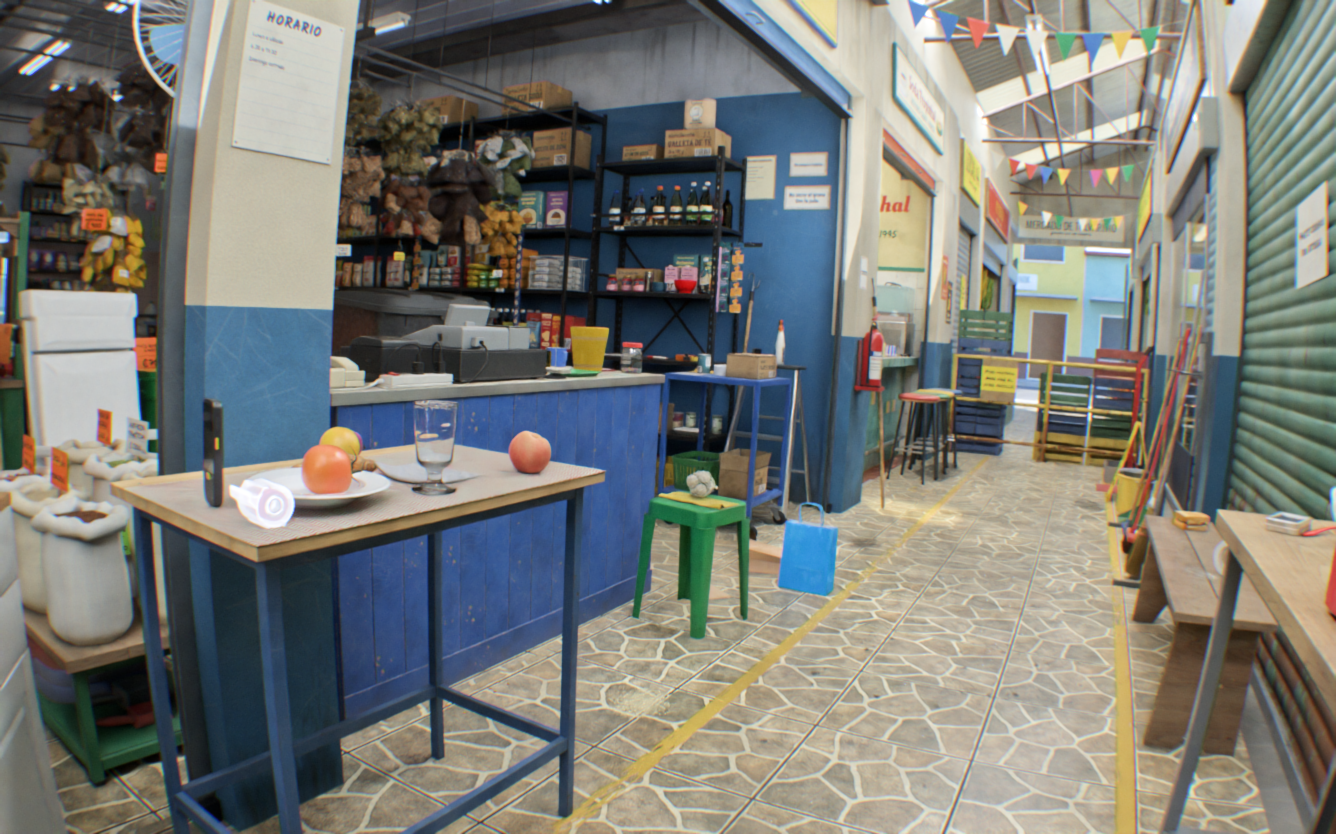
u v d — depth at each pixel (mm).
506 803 1701
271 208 1451
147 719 1661
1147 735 1947
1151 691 2301
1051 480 6421
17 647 1051
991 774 1865
